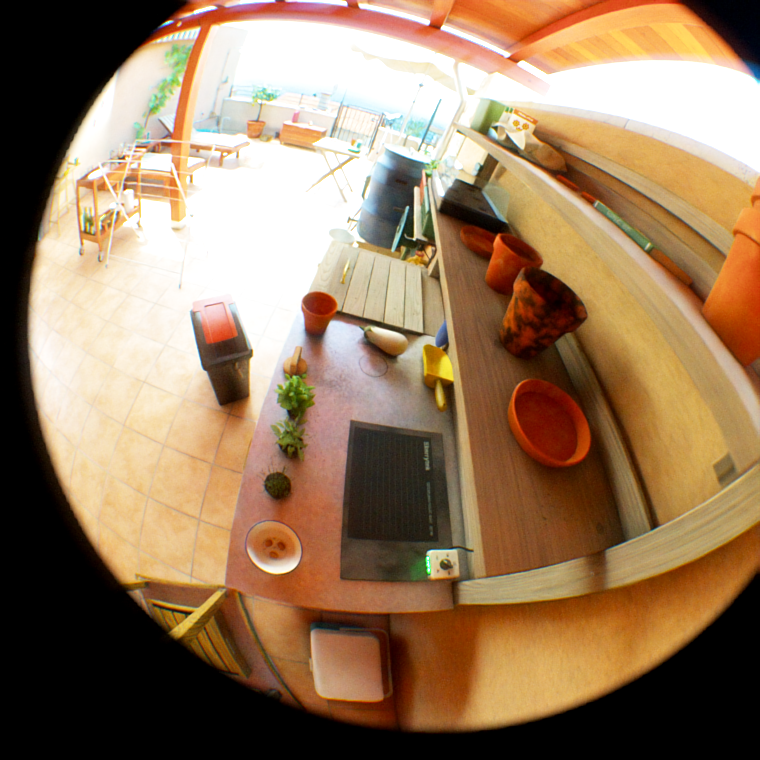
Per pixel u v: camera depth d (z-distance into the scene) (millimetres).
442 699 396
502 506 287
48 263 991
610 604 268
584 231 235
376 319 1094
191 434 1221
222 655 342
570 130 705
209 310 1270
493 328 528
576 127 678
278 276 2380
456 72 1883
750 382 132
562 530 283
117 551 488
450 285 577
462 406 378
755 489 131
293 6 1133
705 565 172
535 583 348
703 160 308
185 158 1864
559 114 773
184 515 914
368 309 1116
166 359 1415
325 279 1174
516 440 361
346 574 488
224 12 948
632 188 449
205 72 3263
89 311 1211
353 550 536
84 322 1137
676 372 336
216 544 906
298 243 2834
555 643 299
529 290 420
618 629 222
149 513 797
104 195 1990
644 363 396
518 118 703
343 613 923
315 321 891
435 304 1344
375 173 2230
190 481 1052
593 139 603
